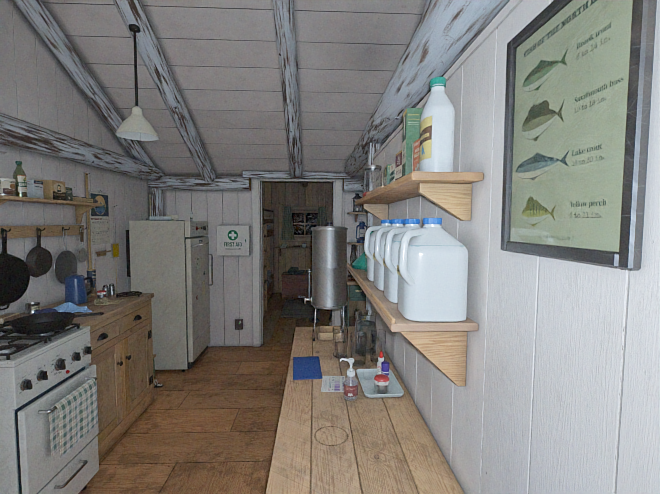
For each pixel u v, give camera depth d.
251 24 2.499
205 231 3.923
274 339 4.576
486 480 0.808
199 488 2.013
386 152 1.953
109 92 3.027
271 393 3.134
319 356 1.845
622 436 0.452
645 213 0.422
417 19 2.482
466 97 0.922
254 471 2.153
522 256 0.671
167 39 2.593
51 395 1.651
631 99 0.420
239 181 4.047
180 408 2.873
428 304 0.846
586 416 0.513
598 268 0.492
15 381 1.486
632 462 0.438
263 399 3.027
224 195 4.187
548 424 0.596
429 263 0.840
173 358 3.517
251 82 2.952
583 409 0.519
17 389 1.496
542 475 0.611
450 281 0.843
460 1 0.896
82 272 2.892
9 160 2.196
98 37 2.572
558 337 0.572
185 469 2.167
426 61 1.202
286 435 1.160
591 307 0.504
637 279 0.432
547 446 0.598
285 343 4.426
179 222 3.430
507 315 0.722
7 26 2.179
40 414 1.585
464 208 0.886
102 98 2.955
